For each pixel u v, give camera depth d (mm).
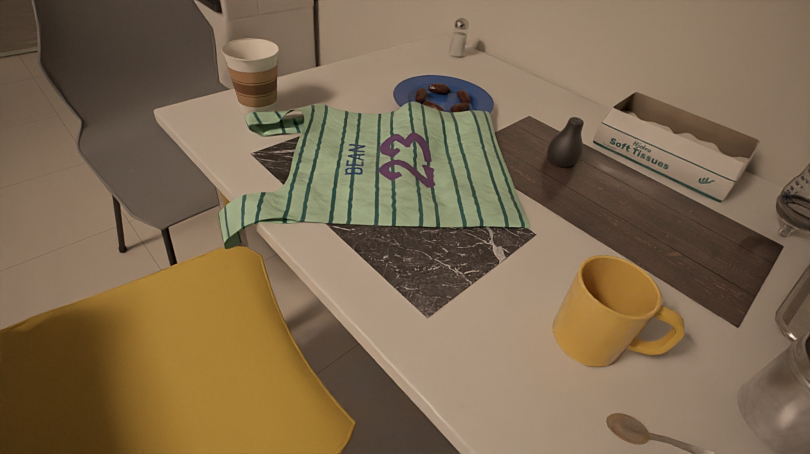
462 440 401
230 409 669
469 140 748
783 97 728
